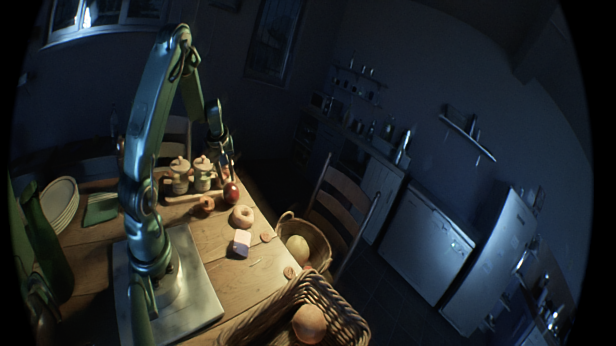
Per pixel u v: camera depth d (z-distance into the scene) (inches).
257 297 16.38
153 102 7.64
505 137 41.69
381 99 93.20
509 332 23.36
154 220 9.77
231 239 20.85
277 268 20.27
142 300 5.19
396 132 89.03
